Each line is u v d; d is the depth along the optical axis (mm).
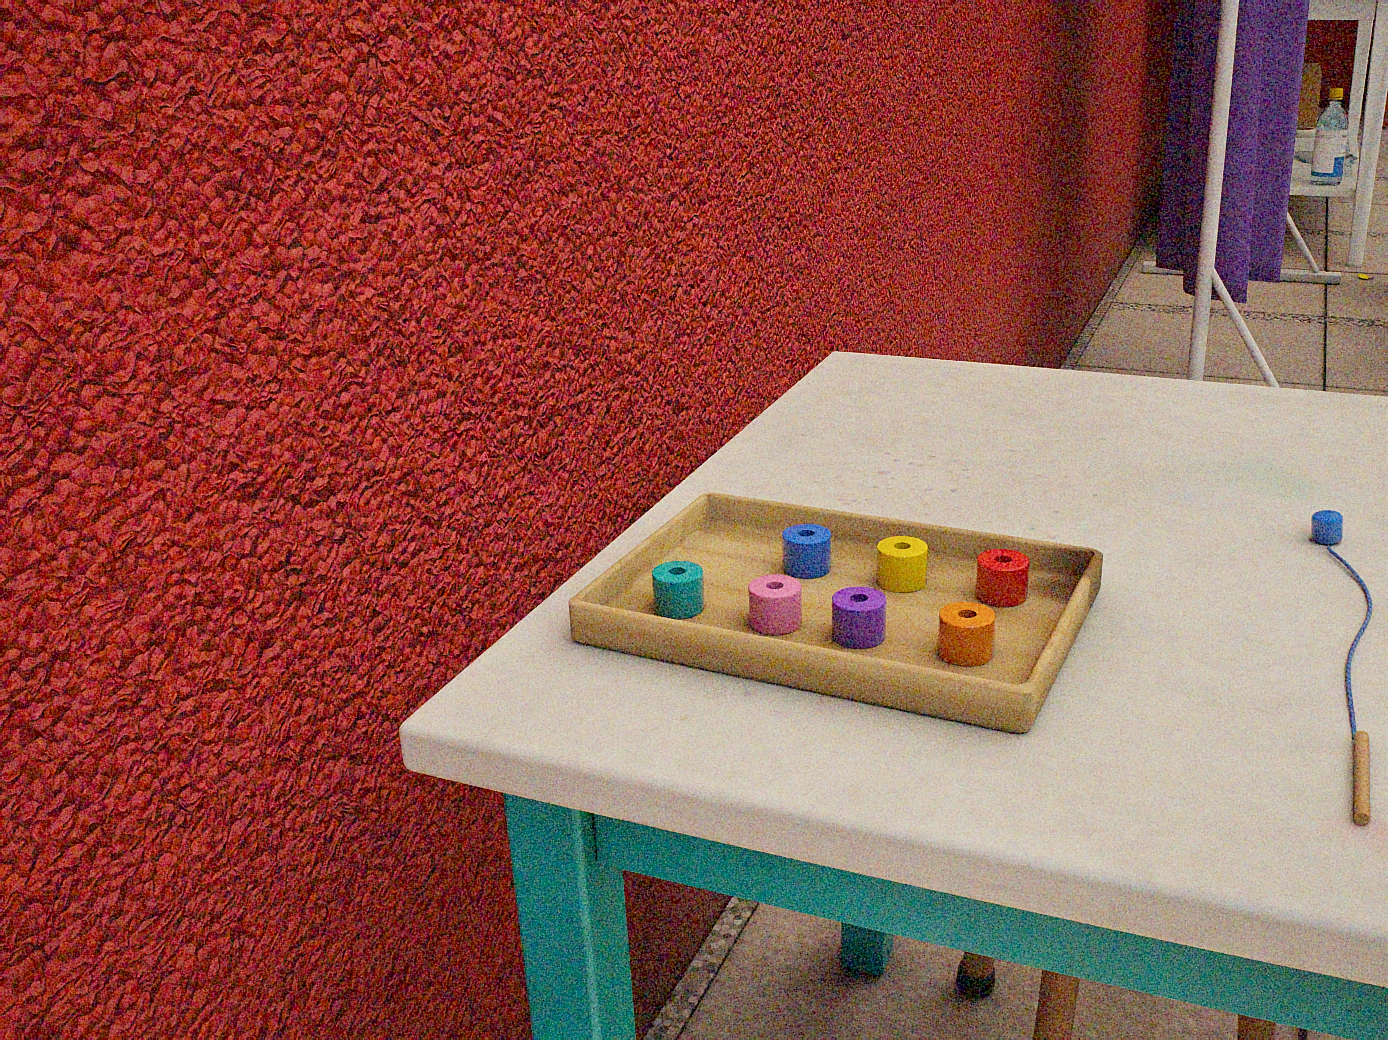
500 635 861
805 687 595
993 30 1935
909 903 563
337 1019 745
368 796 748
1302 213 4337
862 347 1518
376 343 706
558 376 889
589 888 624
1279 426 883
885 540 681
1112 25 3038
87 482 542
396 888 785
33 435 514
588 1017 651
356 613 719
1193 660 607
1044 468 831
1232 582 677
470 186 768
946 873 499
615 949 660
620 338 965
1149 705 574
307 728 692
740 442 896
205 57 571
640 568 694
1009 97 2090
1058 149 2556
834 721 574
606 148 911
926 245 1725
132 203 545
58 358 521
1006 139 2105
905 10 1517
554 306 873
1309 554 703
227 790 641
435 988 838
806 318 1330
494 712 592
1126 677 596
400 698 766
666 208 1008
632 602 674
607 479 973
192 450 594
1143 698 579
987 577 650
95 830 567
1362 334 3046
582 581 710
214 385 601
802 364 1336
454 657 813
